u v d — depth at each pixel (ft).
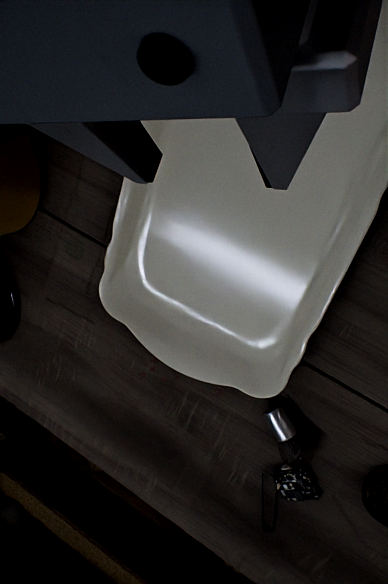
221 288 0.985
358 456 0.997
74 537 4.696
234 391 1.086
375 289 0.871
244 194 0.897
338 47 0.209
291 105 0.242
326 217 0.843
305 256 0.883
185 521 1.301
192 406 1.157
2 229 1.118
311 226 0.860
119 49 0.170
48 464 5.703
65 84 0.199
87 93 0.200
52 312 1.270
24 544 5.171
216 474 1.193
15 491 4.908
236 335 1.005
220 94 0.177
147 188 0.977
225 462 1.167
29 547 5.144
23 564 5.322
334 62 0.210
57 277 1.220
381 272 0.856
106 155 0.381
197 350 1.029
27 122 0.238
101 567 4.654
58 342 1.297
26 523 4.974
